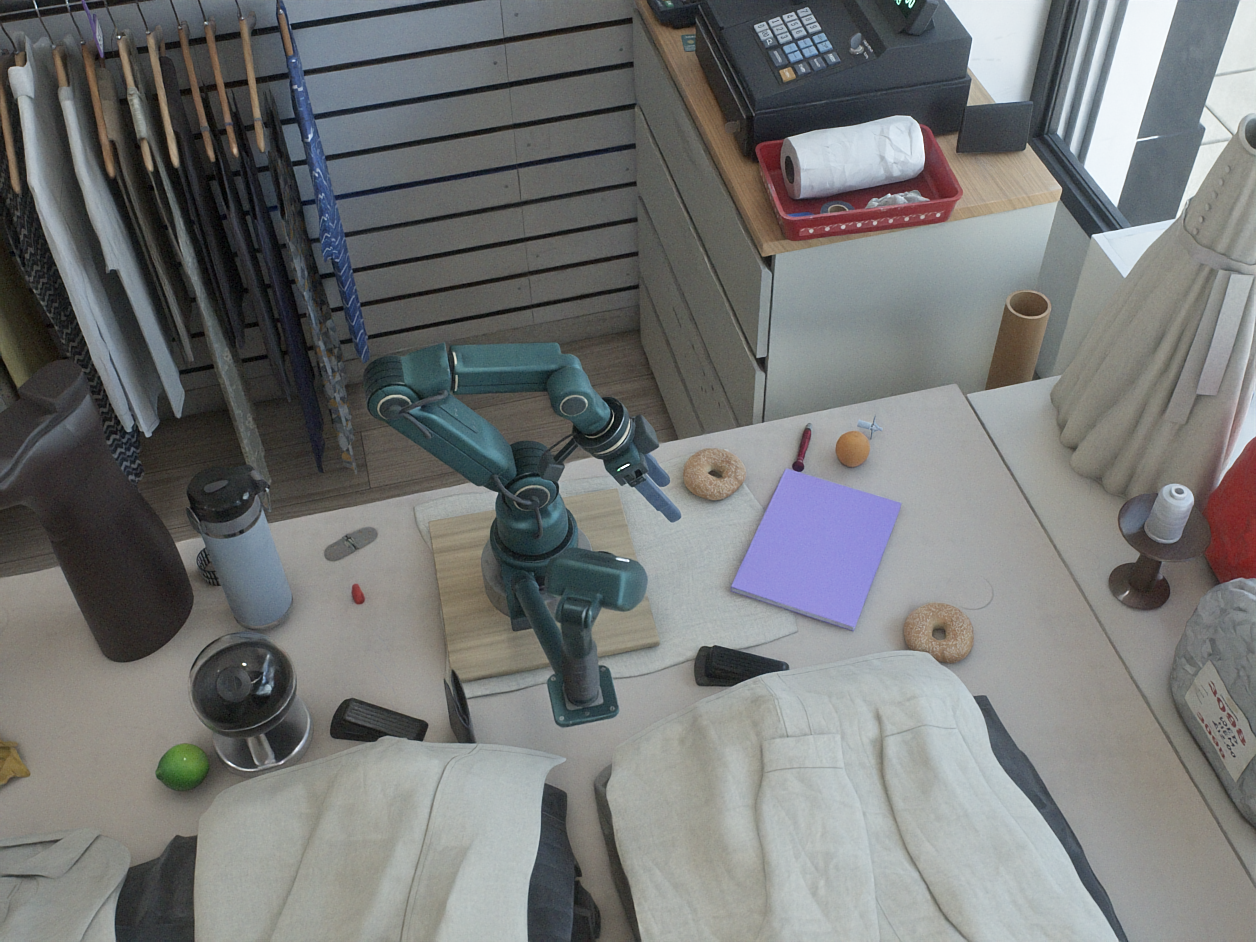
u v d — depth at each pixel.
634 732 1.693
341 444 2.830
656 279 2.901
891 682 1.547
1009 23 2.859
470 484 1.971
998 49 2.901
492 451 1.600
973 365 2.366
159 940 1.381
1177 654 1.691
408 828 1.391
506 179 2.985
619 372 3.305
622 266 3.246
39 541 3.011
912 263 2.150
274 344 2.613
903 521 1.901
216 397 3.233
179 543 1.915
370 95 2.757
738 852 1.417
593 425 1.551
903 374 2.338
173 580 1.770
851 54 2.093
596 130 2.949
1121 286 1.907
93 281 2.425
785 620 1.795
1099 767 1.642
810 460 1.981
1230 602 1.576
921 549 1.868
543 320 3.310
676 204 2.568
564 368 1.524
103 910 1.381
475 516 1.910
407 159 2.887
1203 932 1.506
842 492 1.924
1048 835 1.442
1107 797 1.616
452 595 1.821
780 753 1.473
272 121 2.591
